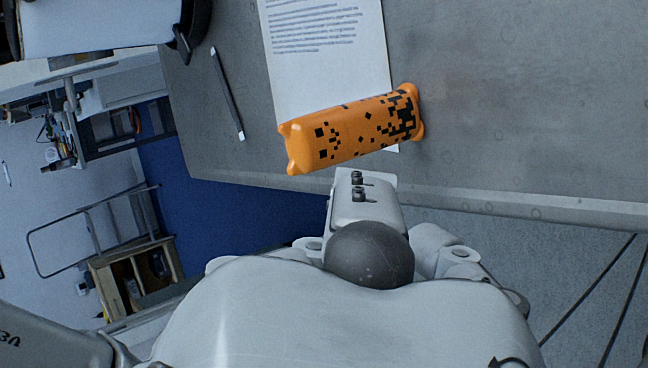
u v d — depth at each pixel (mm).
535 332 1471
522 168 289
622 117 227
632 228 237
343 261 81
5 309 303
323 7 390
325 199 2230
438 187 351
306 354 64
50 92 2595
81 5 473
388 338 68
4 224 4034
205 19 554
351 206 96
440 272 160
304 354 64
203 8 541
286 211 2560
